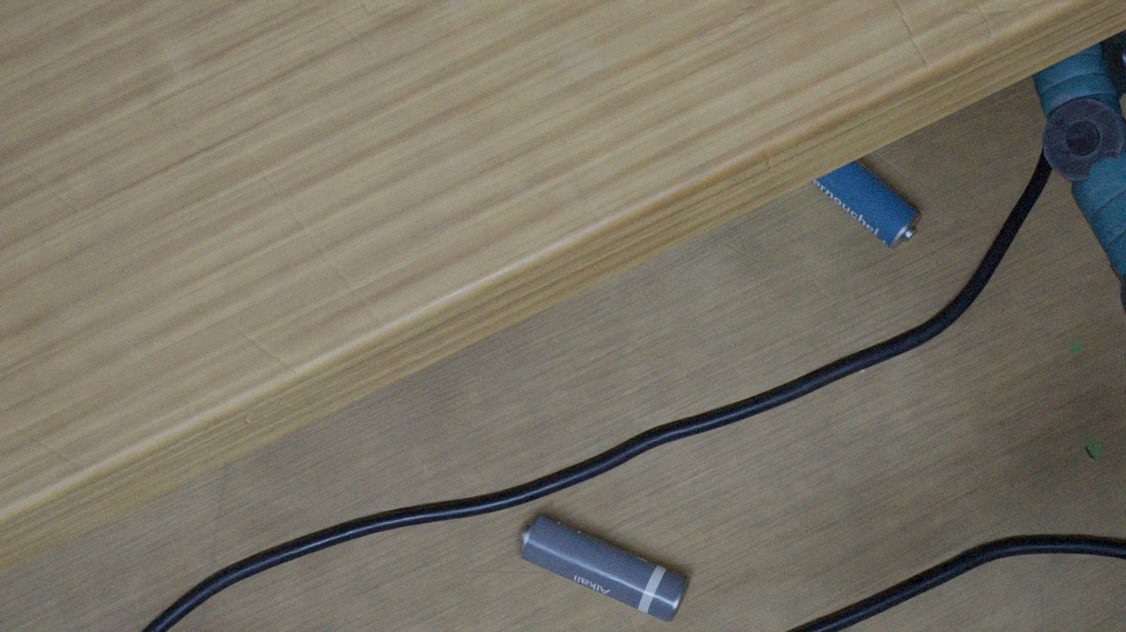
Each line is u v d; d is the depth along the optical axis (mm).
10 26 266
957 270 731
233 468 722
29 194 260
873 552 707
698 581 707
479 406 725
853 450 716
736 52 262
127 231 259
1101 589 701
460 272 256
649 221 261
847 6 263
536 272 259
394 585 710
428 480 719
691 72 261
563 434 721
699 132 259
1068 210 735
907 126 275
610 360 727
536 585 709
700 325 729
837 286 731
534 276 260
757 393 722
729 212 272
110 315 256
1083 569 703
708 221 272
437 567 711
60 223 259
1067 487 710
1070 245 732
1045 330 724
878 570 706
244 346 254
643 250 270
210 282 257
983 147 742
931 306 728
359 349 255
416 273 256
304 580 712
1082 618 699
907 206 724
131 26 266
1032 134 742
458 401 726
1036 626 699
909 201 738
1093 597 700
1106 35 279
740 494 714
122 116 262
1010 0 262
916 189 739
